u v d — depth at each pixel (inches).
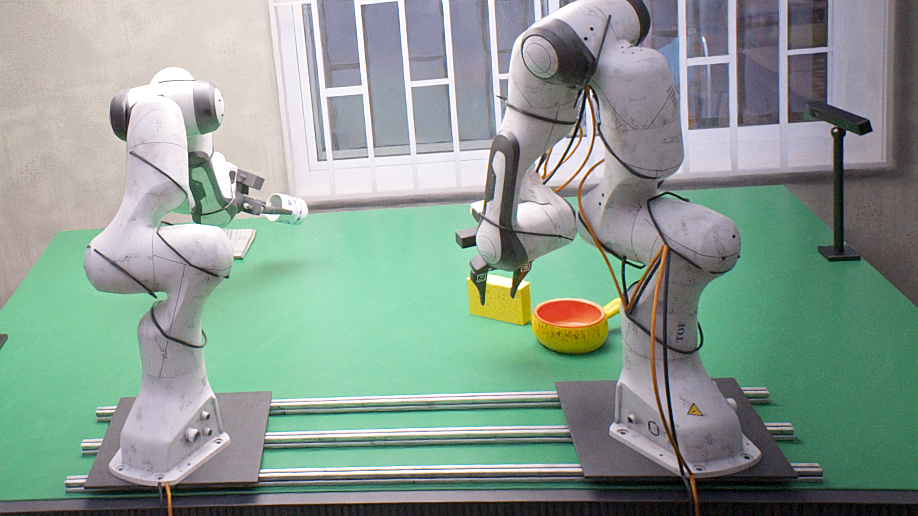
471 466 73.16
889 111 114.43
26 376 94.65
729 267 68.20
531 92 73.67
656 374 71.97
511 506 71.10
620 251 72.07
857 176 117.74
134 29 125.71
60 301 108.85
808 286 93.72
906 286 119.80
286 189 127.66
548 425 78.17
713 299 93.27
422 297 99.76
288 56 128.09
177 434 75.88
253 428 80.19
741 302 92.26
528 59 69.60
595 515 70.30
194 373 77.64
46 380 93.49
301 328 96.75
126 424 77.45
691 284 69.31
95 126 129.35
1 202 133.62
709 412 70.39
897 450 71.79
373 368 88.55
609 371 84.13
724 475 69.24
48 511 75.91
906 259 119.11
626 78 67.35
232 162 127.86
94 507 75.53
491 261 78.15
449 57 119.70
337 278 105.89
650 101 67.22
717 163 122.23
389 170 129.62
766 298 92.48
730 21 114.50
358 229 117.22
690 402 70.74
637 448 72.35
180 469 75.73
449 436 77.11
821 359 82.74
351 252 111.52
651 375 72.12
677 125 68.26
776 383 80.29
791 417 76.18
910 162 116.63
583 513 70.42
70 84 128.54
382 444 77.99
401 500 72.13
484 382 84.57
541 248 77.91
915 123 115.63
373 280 104.47
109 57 126.99
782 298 92.20
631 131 68.03
